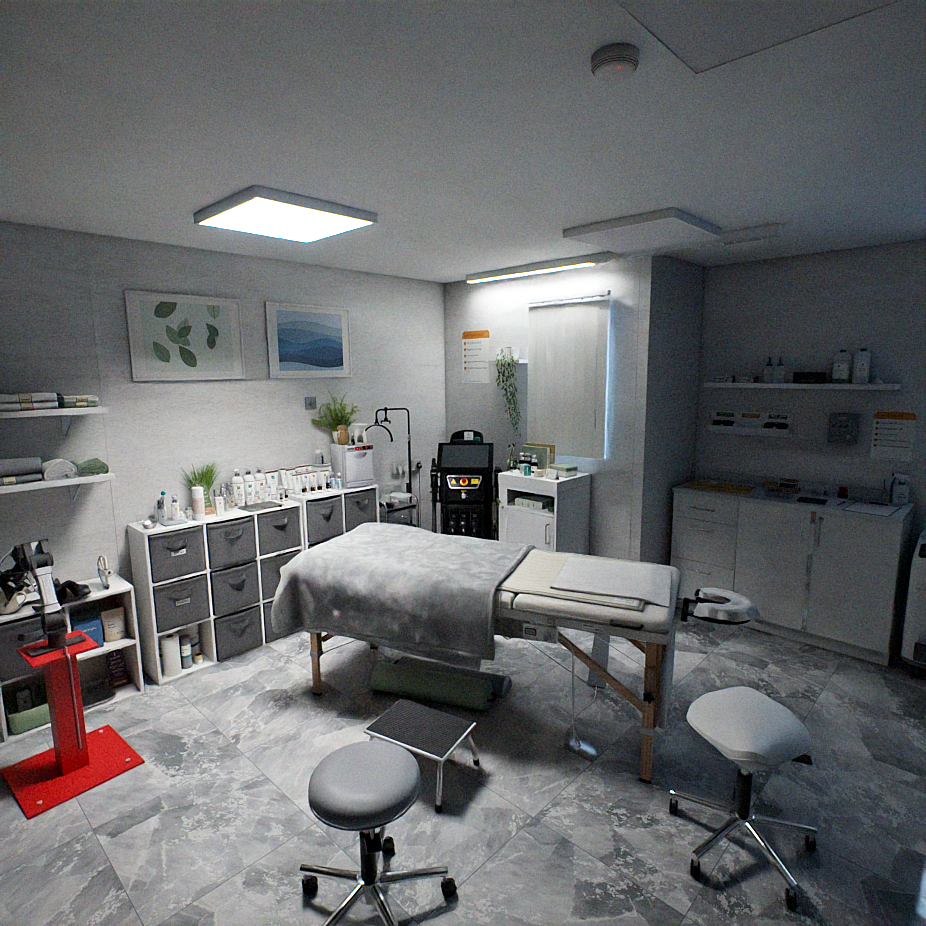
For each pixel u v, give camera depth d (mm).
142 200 2445
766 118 1696
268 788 2420
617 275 3761
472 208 2613
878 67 1412
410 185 2280
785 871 1873
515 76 1439
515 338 4397
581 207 2614
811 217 2827
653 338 3716
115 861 2065
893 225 3004
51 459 2989
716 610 2372
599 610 2356
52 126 1705
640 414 3767
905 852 2072
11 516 2892
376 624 2733
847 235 3224
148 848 2120
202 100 1550
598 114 1658
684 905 1876
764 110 1643
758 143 1885
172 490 3440
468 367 4765
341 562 2864
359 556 2902
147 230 2962
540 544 3934
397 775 1743
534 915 1846
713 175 2195
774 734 1948
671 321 3879
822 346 3746
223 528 3374
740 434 4162
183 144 1848
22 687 2894
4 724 2707
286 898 1914
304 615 2906
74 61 1350
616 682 2466
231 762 2583
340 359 4178
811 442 3856
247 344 3681
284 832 2188
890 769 2499
